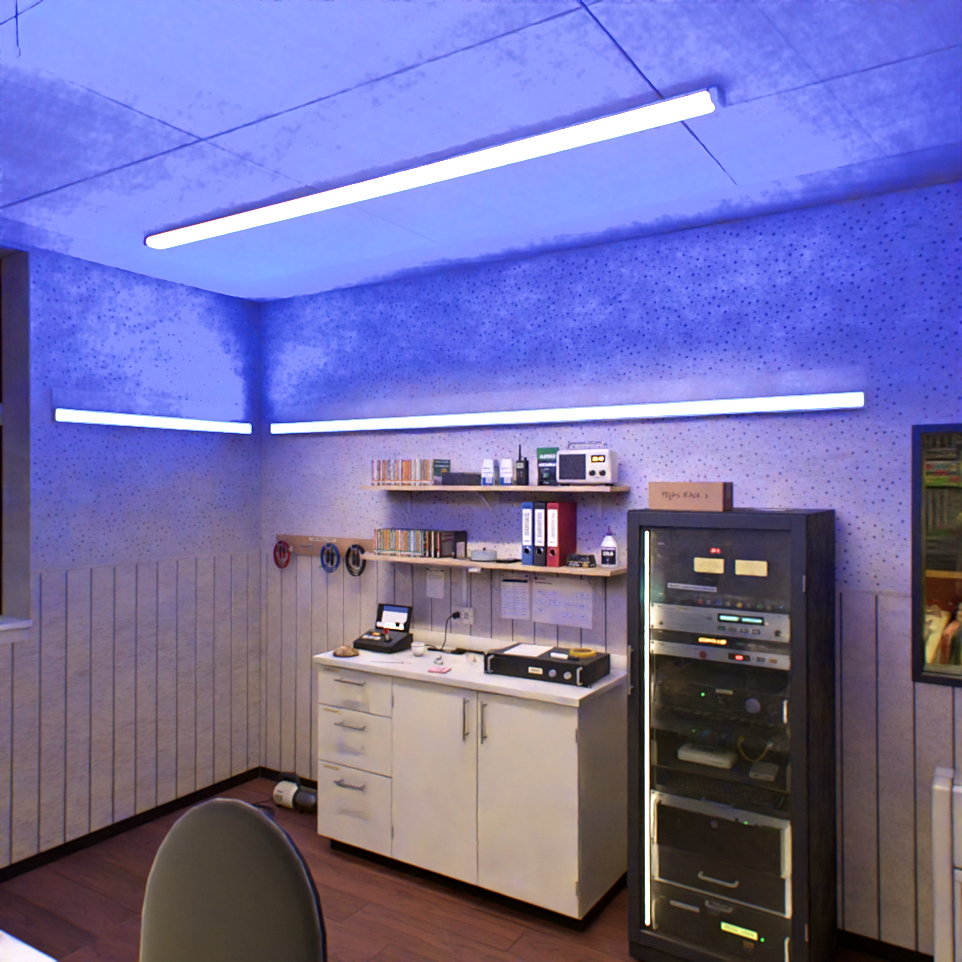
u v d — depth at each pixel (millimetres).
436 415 3937
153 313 4033
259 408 4611
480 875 3198
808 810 2523
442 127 2318
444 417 3879
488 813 3177
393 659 3597
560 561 3371
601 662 3252
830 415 2978
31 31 1847
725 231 3188
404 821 3404
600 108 2202
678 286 3286
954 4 1745
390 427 4063
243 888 1594
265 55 1936
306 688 4421
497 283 3754
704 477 3234
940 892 2609
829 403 2949
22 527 3551
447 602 3909
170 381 4119
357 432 4222
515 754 3110
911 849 2842
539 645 3487
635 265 3386
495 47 1896
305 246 3485
